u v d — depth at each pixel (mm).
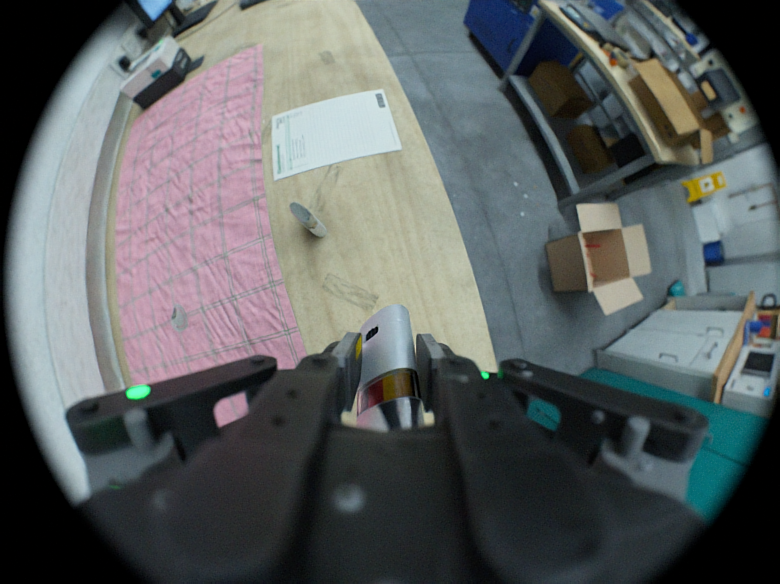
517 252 1263
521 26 820
